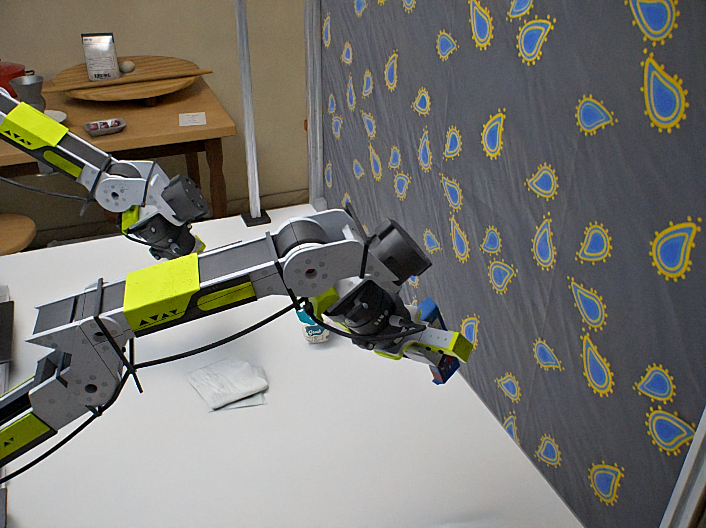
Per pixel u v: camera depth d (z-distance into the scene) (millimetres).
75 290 1367
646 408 740
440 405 1094
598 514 860
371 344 733
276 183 3390
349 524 897
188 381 1137
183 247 1083
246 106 1479
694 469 653
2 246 2153
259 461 989
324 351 1210
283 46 3064
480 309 1050
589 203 765
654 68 640
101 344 642
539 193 850
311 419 1064
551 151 812
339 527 893
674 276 667
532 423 970
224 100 3085
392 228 683
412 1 1064
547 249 857
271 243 674
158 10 2793
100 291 660
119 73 2477
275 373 1157
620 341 760
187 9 2834
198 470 973
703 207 618
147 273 678
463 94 975
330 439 1028
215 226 1607
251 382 1115
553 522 902
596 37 704
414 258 680
